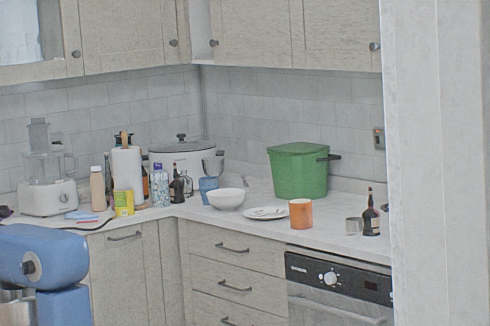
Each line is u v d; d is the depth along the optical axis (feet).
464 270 2.141
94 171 15.300
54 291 8.847
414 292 2.312
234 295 14.547
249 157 17.150
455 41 2.075
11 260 8.974
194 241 15.079
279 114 16.441
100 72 15.536
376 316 12.409
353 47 13.497
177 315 15.537
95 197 15.332
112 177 16.985
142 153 17.302
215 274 14.811
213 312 14.976
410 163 2.266
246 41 15.077
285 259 13.490
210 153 16.231
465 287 2.146
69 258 8.692
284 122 16.379
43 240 8.742
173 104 17.553
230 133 17.435
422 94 2.213
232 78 17.189
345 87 15.265
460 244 2.140
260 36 14.832
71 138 16.574
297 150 15.026
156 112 17.385
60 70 15.181
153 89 17.318
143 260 15.161
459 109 2.092
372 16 13.140
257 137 16.924
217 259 14.725
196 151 16.113
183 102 17.657
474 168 2.085
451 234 2.154
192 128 17.797
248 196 15.690
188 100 17.708
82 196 15.973
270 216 14.290
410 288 2.319
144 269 15.175
